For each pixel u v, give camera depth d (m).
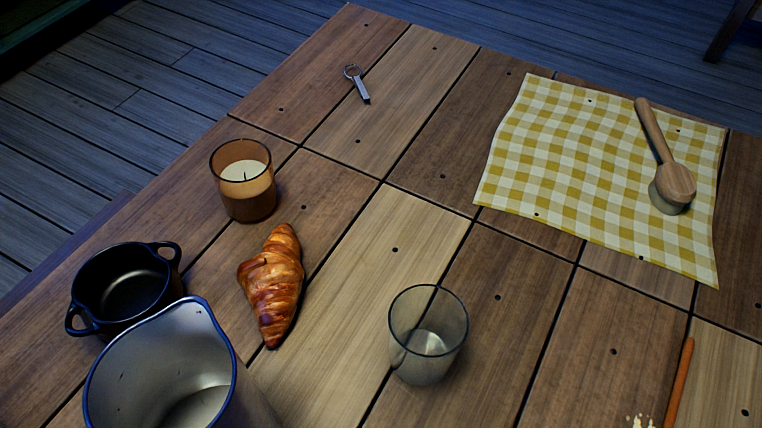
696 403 0.550
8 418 0.524
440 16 2.289
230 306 0.605
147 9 2.266
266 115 0.801
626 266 0.652
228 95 1.941
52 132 1.802
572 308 0.614
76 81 1.967
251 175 0.660
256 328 0.589
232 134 0.774
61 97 1.911
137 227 0.669
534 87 0.856
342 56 0.895
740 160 0.768
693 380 0.565
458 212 0.698
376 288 0.624
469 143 0.775
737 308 0.620
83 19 2.209
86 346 0.571
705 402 0.551
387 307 0.609
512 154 0.763
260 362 0.566
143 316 0.537
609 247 0.667
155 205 0.691
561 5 2.366
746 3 1.930
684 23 2.303
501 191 0.719
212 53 2.094
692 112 1.947
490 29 2.239
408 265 0.644
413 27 0.952
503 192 0.718
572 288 0.631
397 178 0.730
